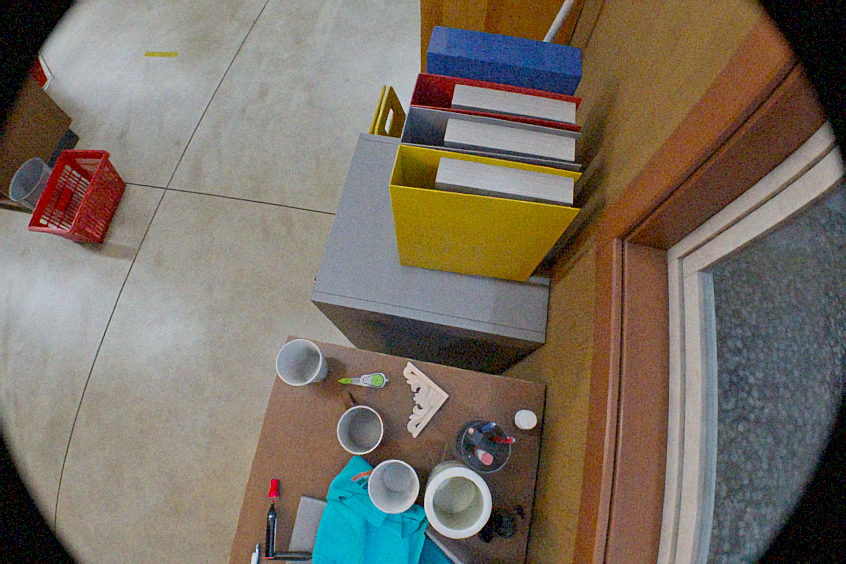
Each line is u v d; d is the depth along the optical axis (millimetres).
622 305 489
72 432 1400
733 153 321
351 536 620
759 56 255
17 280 1633
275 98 1960
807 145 275
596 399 482
